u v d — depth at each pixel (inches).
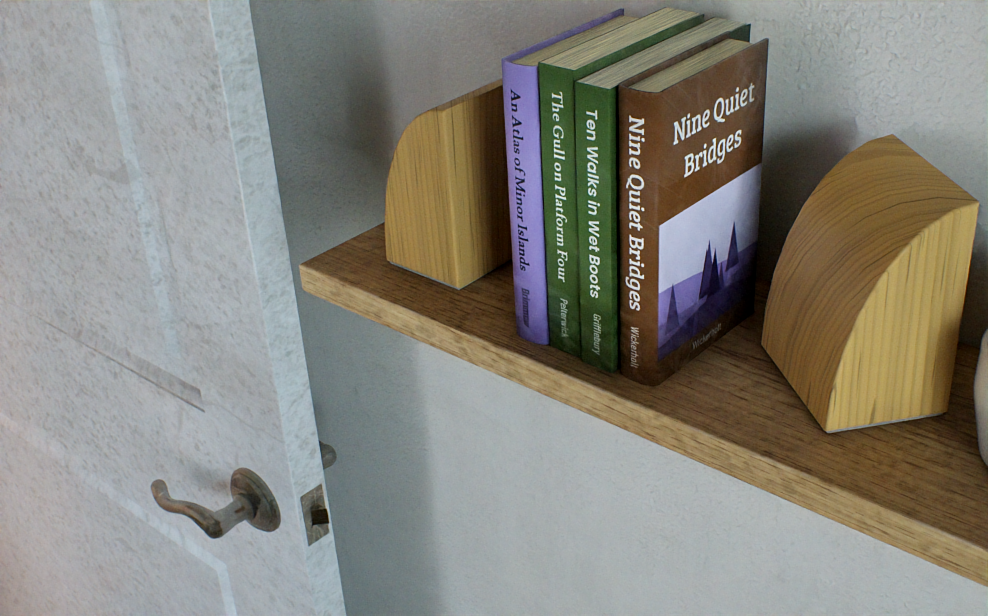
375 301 32.41
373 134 40.34
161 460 48.76
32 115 44.02
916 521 23.49
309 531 43.54
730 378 28.03
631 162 25.49
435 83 37.33
